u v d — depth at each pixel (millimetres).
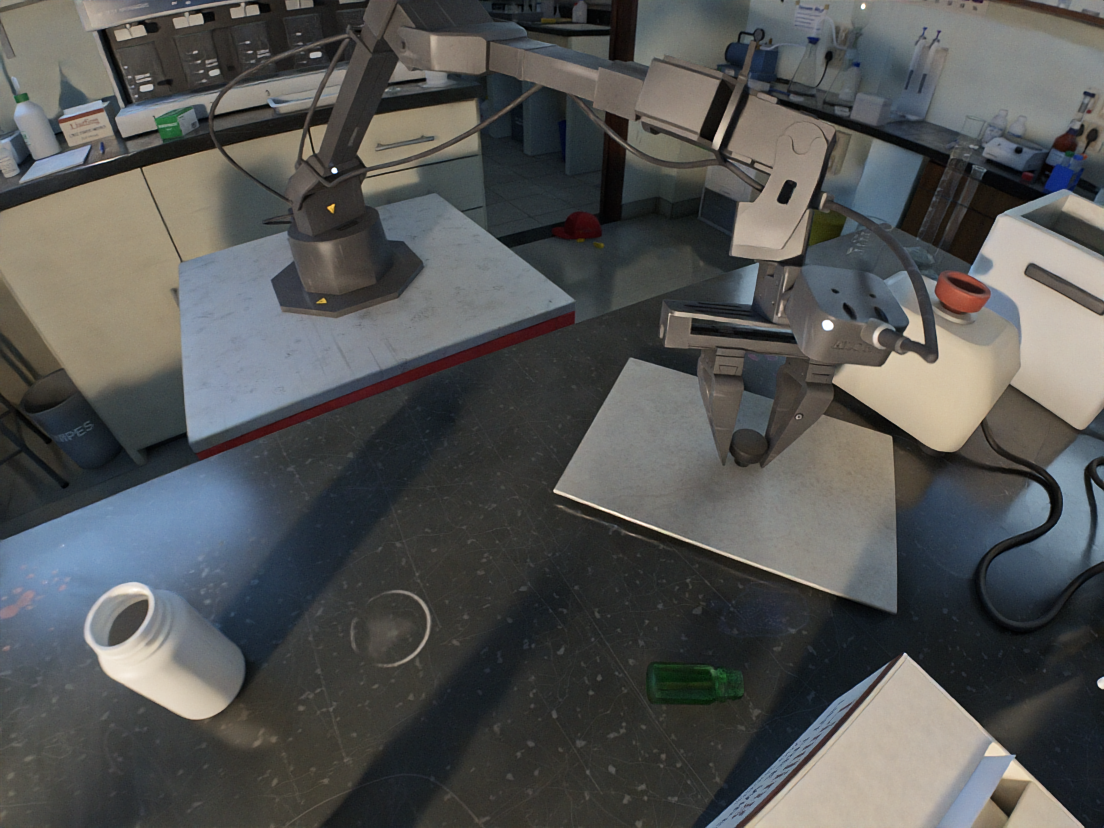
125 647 187
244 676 259
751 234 289
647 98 277
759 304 314
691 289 568
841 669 266
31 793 198
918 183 1648
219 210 1170
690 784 227
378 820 213
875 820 154
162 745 228
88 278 1076
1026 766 216
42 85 1178
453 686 262
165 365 1316
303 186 544
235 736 236
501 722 249
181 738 232
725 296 559
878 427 409
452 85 1313
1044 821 144
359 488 360
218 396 504
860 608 292
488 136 4108
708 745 240
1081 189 1346
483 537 333
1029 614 280
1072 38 1294
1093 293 359
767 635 283
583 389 441
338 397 530
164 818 202
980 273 444
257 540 325
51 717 229
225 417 481
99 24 923
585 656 276
